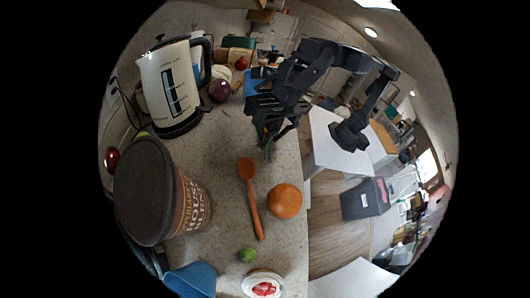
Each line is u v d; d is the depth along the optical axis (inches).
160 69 3.35
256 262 4.47
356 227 39.28
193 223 3.02
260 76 7.20
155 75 3.31
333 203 45.86
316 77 5.18
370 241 33.44
